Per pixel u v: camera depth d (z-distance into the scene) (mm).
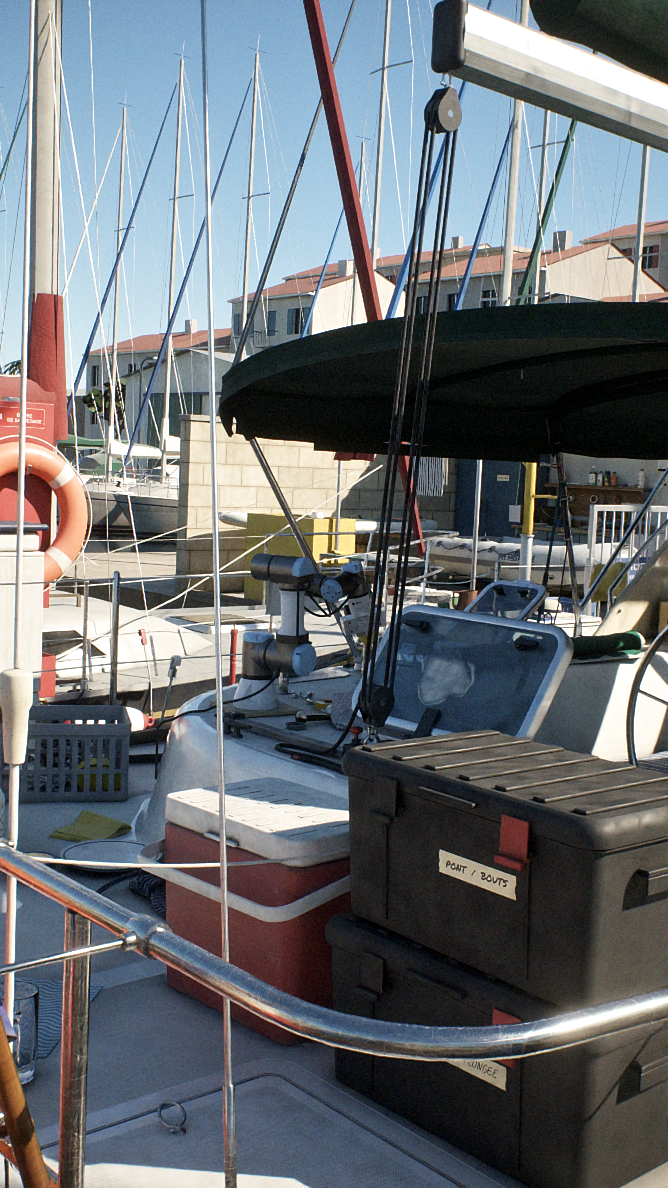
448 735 2306
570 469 16468
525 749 2247
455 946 2020
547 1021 992
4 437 6269
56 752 4193
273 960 2359
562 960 1853
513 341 3572
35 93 8311
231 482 14894
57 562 6460
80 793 3938
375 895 2158
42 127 8334
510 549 13270
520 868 1863
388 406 4563
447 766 2073
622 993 1889
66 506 6485
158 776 3654
